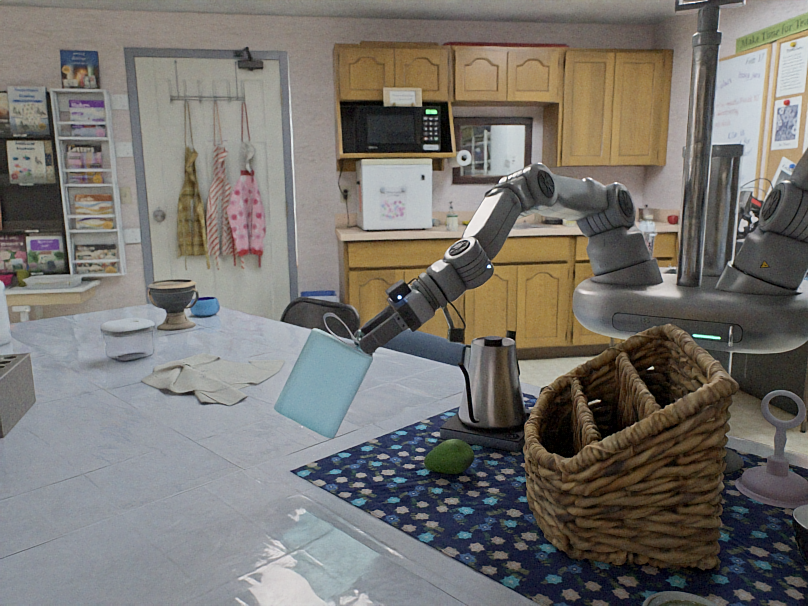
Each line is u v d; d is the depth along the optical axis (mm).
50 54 4179
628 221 1490
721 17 4026
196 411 1457
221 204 4505
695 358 910
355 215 4655
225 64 4348
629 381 1019
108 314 2542
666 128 4623
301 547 912
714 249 1584
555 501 875
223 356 1911
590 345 4593
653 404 871
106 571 865
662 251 4452
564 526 868
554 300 4398
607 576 836
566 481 856
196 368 1781
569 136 4497
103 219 4346
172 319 2271
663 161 4665
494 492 1061
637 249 1475
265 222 4535
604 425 1157
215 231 4499
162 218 4450
